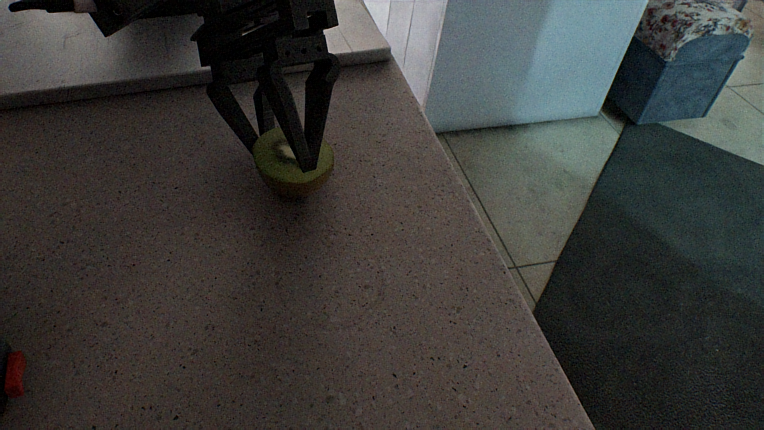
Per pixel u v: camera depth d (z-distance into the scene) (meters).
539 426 0.286
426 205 0.405
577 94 1.832
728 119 1.931
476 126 1.831
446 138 1.801
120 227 0.379
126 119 0.469
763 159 1.771
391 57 0.560
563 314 1.306
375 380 0.302
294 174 0.377
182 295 0.339
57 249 0.362
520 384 0.303
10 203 0.391
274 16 0.404
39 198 0.396
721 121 1.921
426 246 0.376
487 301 0.344
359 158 0.442
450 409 0.291
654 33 1.700
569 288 1.363
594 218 1.546
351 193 0.412
